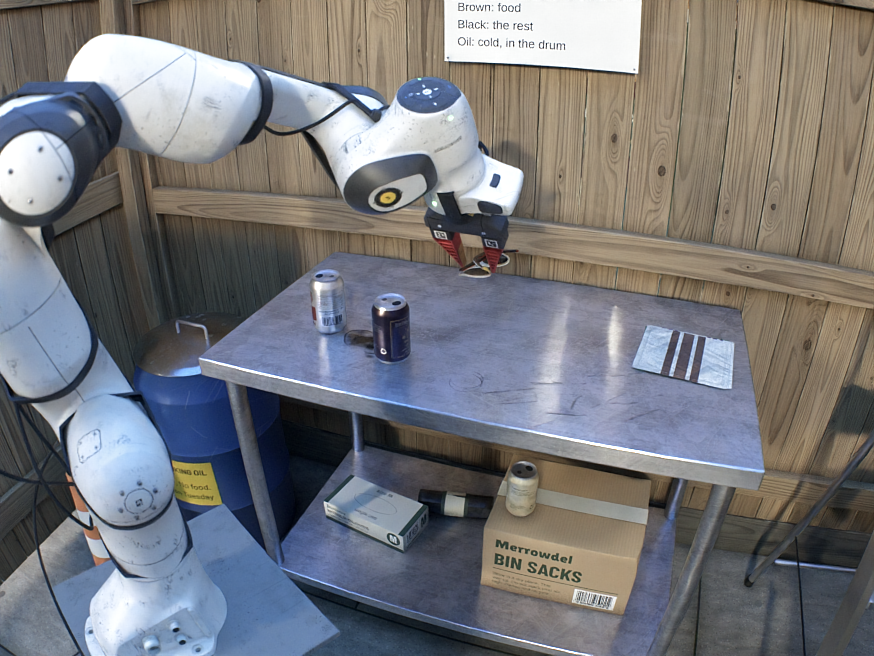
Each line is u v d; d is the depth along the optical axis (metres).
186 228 1.831
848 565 1.544
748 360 1.105
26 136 0.398
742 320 1.249
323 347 1.163
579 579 1.258
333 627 0.794
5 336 0.484
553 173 1.381
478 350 1.151
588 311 1.287
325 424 1.992
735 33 1.117
